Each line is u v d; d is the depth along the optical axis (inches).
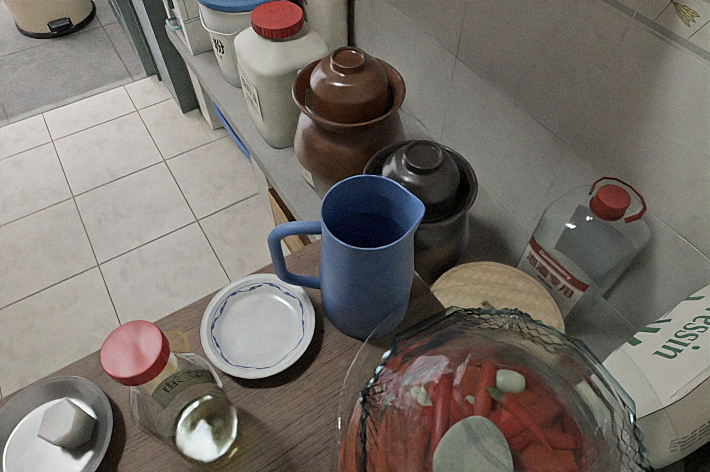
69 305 57.86
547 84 35.19
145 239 63.42
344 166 38.99
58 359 53.94
